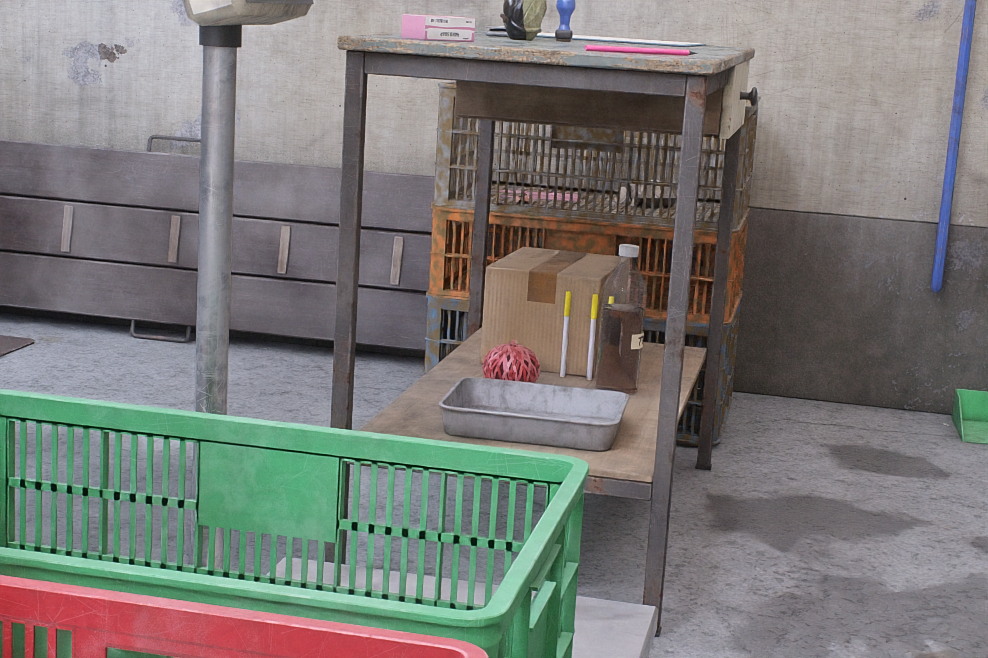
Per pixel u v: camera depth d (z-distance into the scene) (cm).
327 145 378.9
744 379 368.5
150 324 396.7
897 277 357.2
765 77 355.2
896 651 223.9
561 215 317.2
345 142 219.9
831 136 354.6
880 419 352.7
